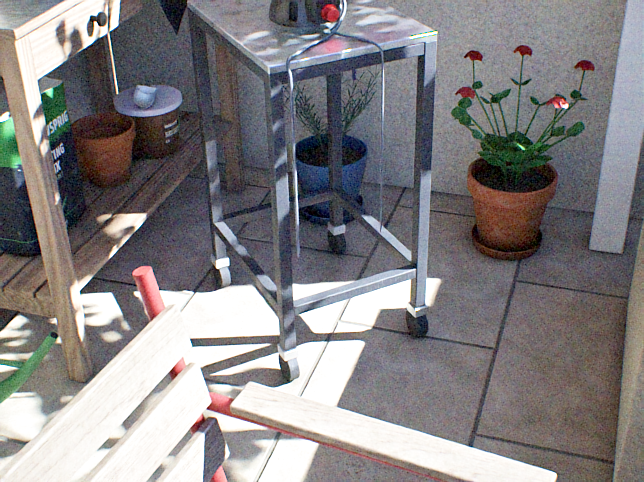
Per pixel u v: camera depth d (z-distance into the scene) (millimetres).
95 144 2361
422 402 2082
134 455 1007
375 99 2796
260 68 1784
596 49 2516
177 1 2275
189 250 2637
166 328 1052
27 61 1767
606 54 2514
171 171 2533
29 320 2373
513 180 2531
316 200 2484
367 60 1836
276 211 1909
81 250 2204
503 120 2539
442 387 2123
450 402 2080
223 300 2428
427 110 1961
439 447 1041
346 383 2142
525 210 2458
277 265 1992
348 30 1897
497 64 2623
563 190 2760
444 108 2742
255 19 1967
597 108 2599
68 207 2259
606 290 2429
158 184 2472
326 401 2092
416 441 1050
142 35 2932
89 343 2150
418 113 1975
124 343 2285
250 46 1832
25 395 2131
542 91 2623
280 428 1089
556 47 2547
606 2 2445
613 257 2560
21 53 1746
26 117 1806
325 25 1926
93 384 956
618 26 2467
